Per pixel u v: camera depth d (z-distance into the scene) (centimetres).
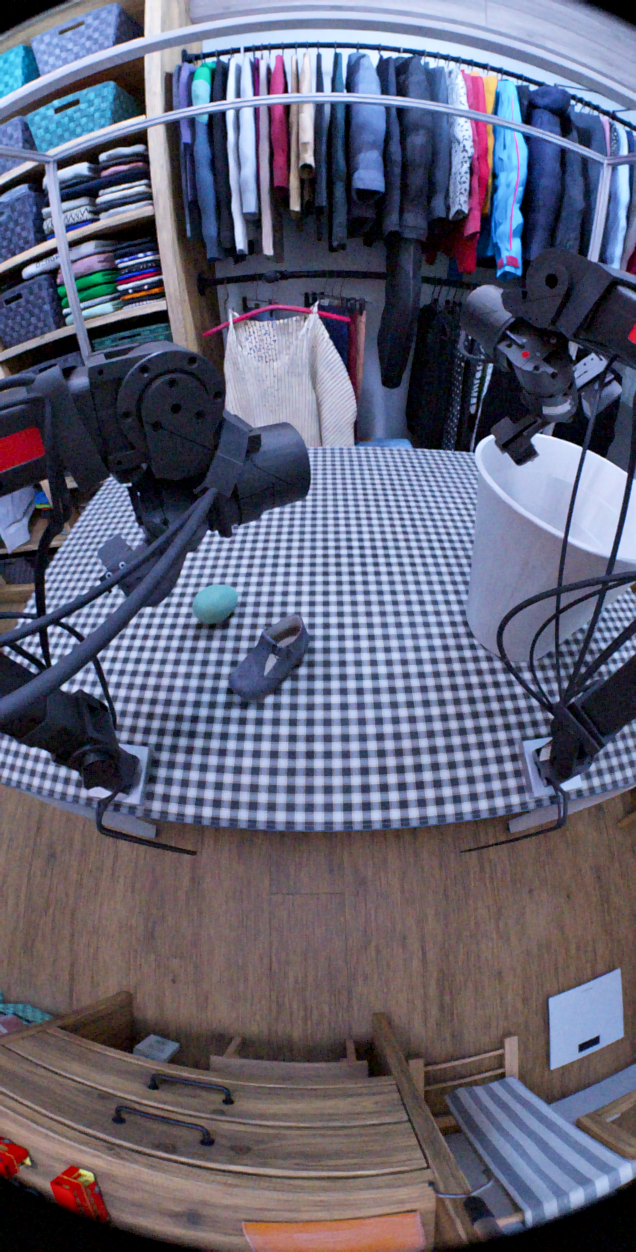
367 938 84.4
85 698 33.5
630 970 61.0
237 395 101.7
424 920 87.1
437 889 93.5
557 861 94.3
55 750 29.0
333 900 92.7
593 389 30.8
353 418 108.4
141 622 60.1
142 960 74.9
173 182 52.3
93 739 31.0
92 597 11.7
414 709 50.2
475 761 44.9
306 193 58.1
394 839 105.2
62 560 71.1
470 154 41.3
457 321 91.0
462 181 47.5
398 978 75.0
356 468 91.4
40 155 25.4
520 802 40.7
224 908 89.8
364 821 40.5
